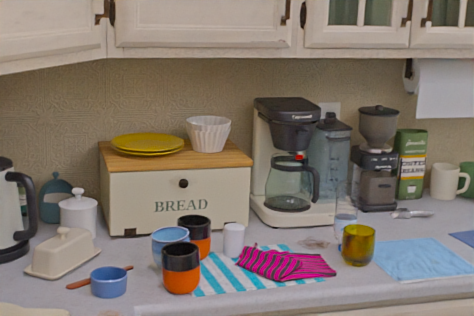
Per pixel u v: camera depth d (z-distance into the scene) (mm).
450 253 1861
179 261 1546
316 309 1670
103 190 1988
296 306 1618
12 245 1720
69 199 1847
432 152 2358
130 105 2055
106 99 2033
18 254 1724
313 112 1929
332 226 2018
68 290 1583
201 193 1893
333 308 1682
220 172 1892
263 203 2046
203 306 1558
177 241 1617
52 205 1933
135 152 1910
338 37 1818
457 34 1905
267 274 1667
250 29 1756
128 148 1900
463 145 2383
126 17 1668
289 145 1953
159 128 2095
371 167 2111
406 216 2091
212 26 1731
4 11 1393
